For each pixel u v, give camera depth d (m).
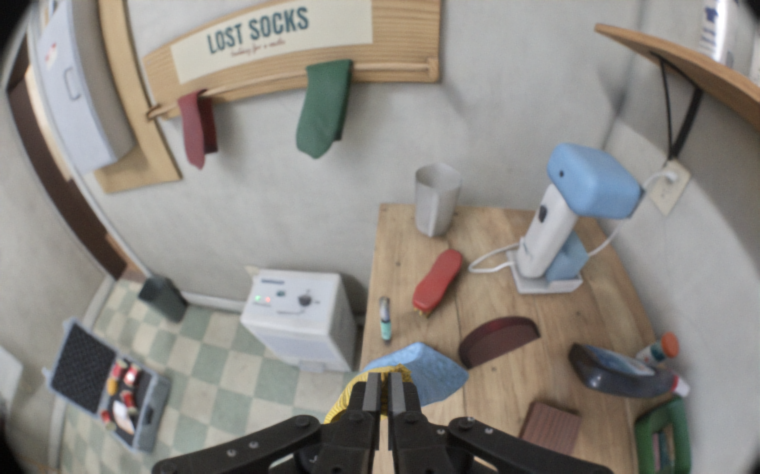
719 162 0.162
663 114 0.279
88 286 1.116
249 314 0.771
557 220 0.308
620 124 0.426
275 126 0.549
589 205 0.247
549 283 0.407
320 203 0.730
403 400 0.090
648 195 0.368
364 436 0.065
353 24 0.366
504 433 0.062
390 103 0.507
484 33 0.372
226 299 1.272
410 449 0.055
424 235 0.515
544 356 0.329
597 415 0.245
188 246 0.932
